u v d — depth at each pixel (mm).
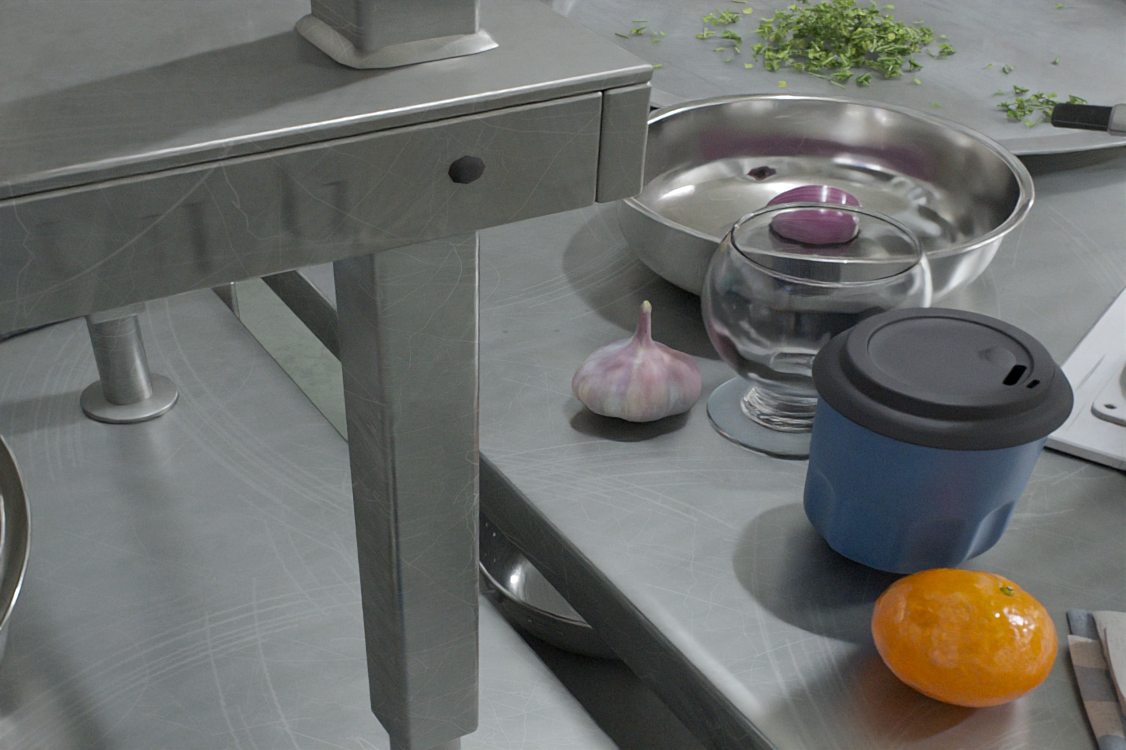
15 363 820
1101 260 880
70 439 764
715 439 720
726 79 1090
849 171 923
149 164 283
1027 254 884
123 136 288
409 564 441
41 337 843
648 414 708
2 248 280
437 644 475
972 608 550
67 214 281
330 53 324
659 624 611
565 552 659
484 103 310
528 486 685
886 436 563
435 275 371
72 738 598
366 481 430
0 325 291
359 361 396
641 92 329
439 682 490
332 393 2134
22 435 766
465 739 603
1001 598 556
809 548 654
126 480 737
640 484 689
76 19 338
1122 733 561
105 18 339
